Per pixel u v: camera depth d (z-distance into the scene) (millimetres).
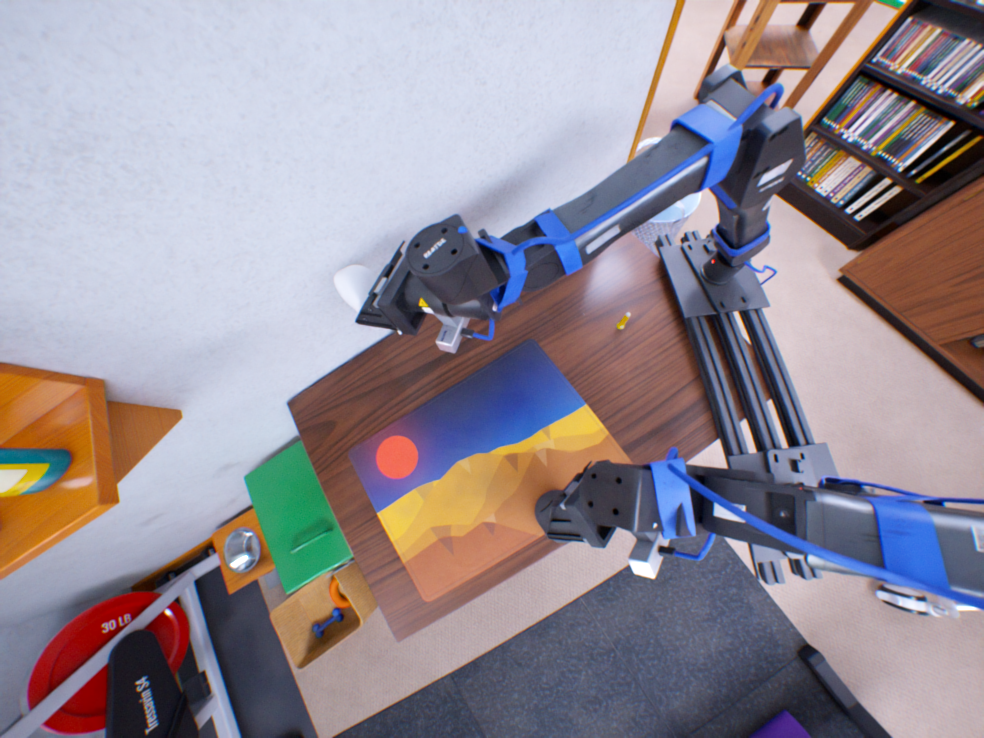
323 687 1048
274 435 785
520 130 417
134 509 690
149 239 283
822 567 172
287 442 863
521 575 1092
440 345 399
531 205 576
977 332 915
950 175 986
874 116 991
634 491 232
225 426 627
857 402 1096
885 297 1101
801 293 1262
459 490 553
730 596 968
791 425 484
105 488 309
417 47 273
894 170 1025
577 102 422
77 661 786
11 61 161
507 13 284
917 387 1076
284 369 586
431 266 245
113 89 194
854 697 795
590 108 443
